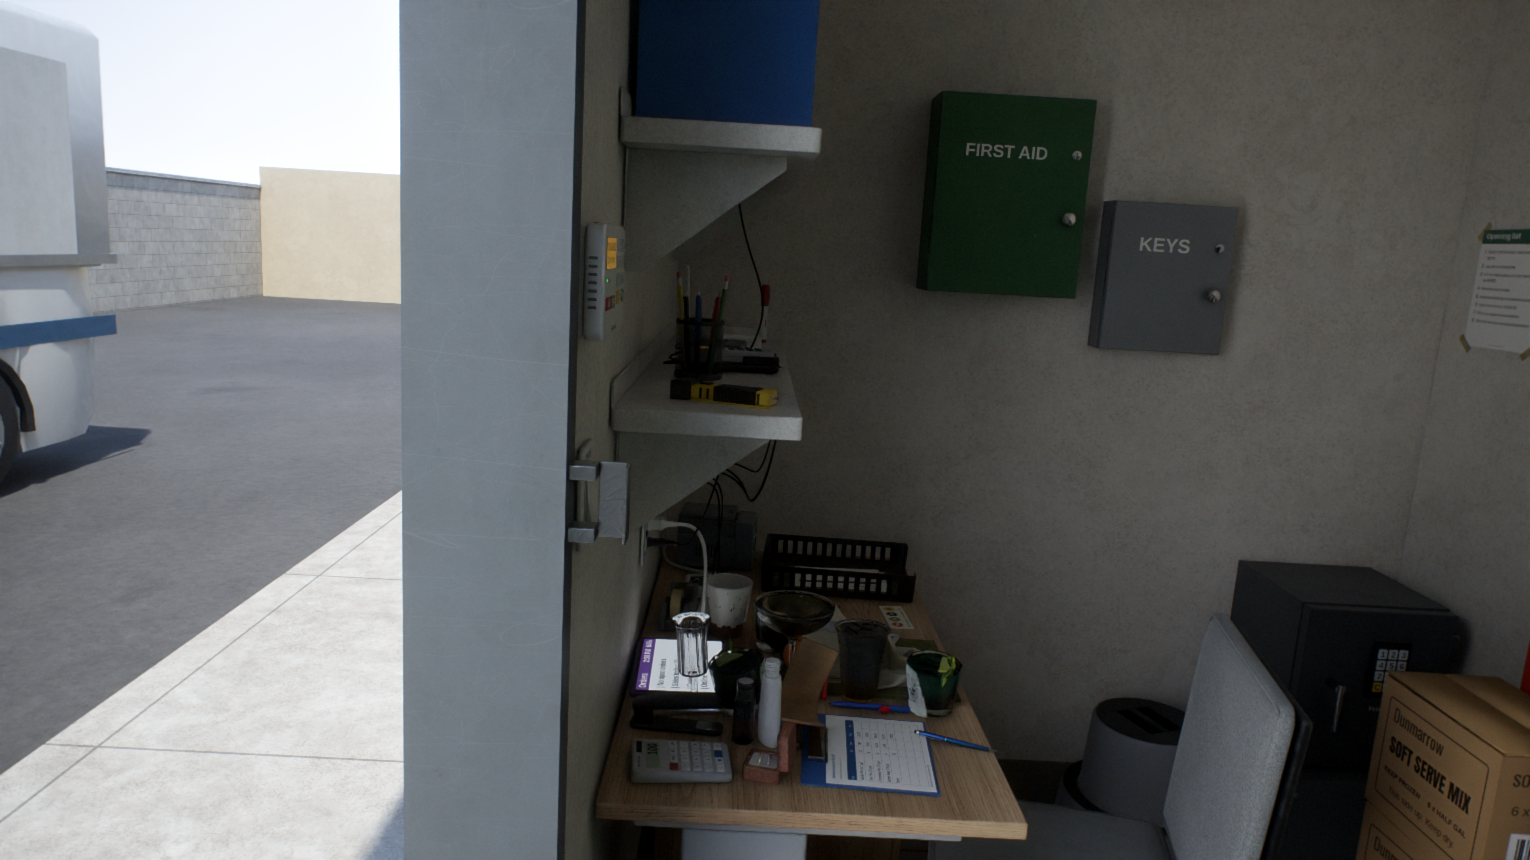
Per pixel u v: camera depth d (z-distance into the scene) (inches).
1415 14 96.50
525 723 41.25
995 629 107.29
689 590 83.85
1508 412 92.36
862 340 101.76
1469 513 96.57
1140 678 108.36
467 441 39.16
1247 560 106.08
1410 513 105.01
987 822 55.11
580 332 40.95
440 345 38.49
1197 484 104.59
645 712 63.15
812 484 104.37
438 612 40.39
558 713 41.18
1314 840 93.31
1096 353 102.12
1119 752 95.68
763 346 90.04
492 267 37.98
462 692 41.00
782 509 104.83
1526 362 90.55
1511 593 90.83
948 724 66.23
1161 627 107.34
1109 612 107.02
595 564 51.90
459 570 40.08
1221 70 97.32
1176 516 105.19
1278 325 101.71
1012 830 55.17
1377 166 98.99
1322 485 104.68
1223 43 96.88
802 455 103.82
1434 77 97.54
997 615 107.01
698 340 65.30
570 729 46.49
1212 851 62.66
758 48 53.57
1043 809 77.27
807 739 62.87
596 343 48.03
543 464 39.34
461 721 41.22
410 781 41.68
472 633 40.55
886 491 104.55
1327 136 98.46
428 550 39.93
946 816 55.39
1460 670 96.63
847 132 98.16
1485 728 66.17
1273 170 99.01
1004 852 71.44
